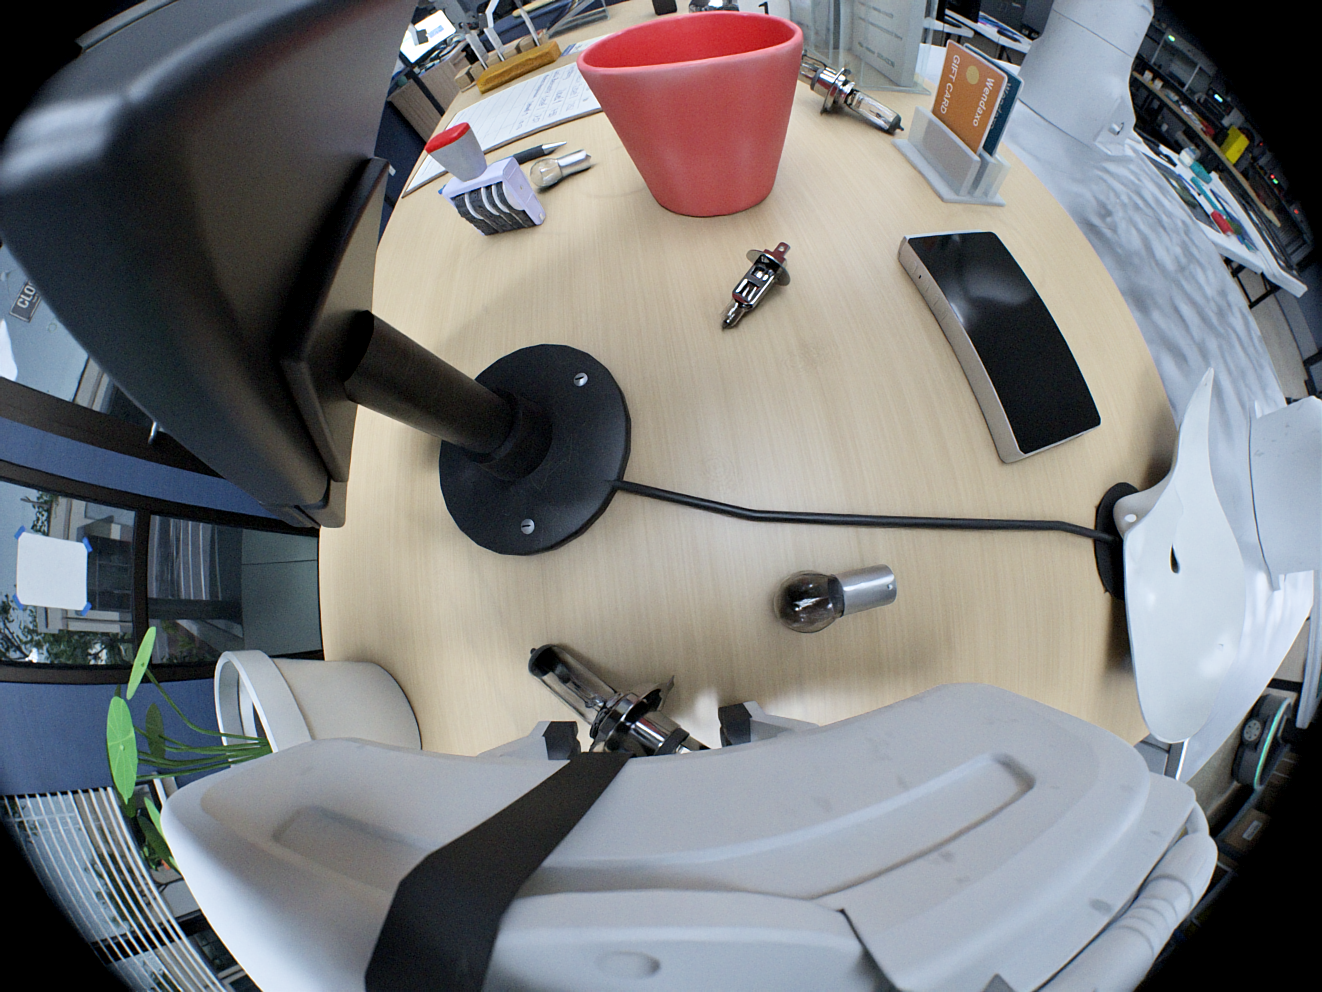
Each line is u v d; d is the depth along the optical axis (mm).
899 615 116
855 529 127
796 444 140
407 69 1086
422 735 160
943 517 113
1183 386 74
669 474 152
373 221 61
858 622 120
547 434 157
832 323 145
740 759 68
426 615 173
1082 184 112
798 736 74
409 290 238
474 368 195
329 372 58
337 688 130
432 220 258
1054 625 91
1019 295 106
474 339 201
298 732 91
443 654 165
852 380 138
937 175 140
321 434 65
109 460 417
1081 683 78
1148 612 64
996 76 55
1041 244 114
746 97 94
